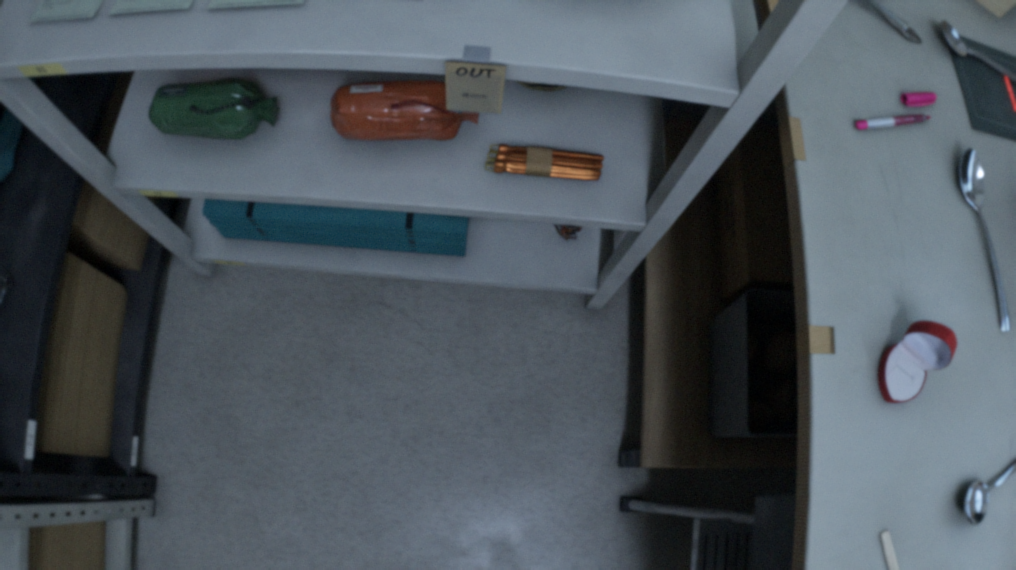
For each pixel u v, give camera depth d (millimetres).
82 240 1024
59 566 854
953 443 505
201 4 565
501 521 1253
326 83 950
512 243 1280
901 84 622
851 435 501
